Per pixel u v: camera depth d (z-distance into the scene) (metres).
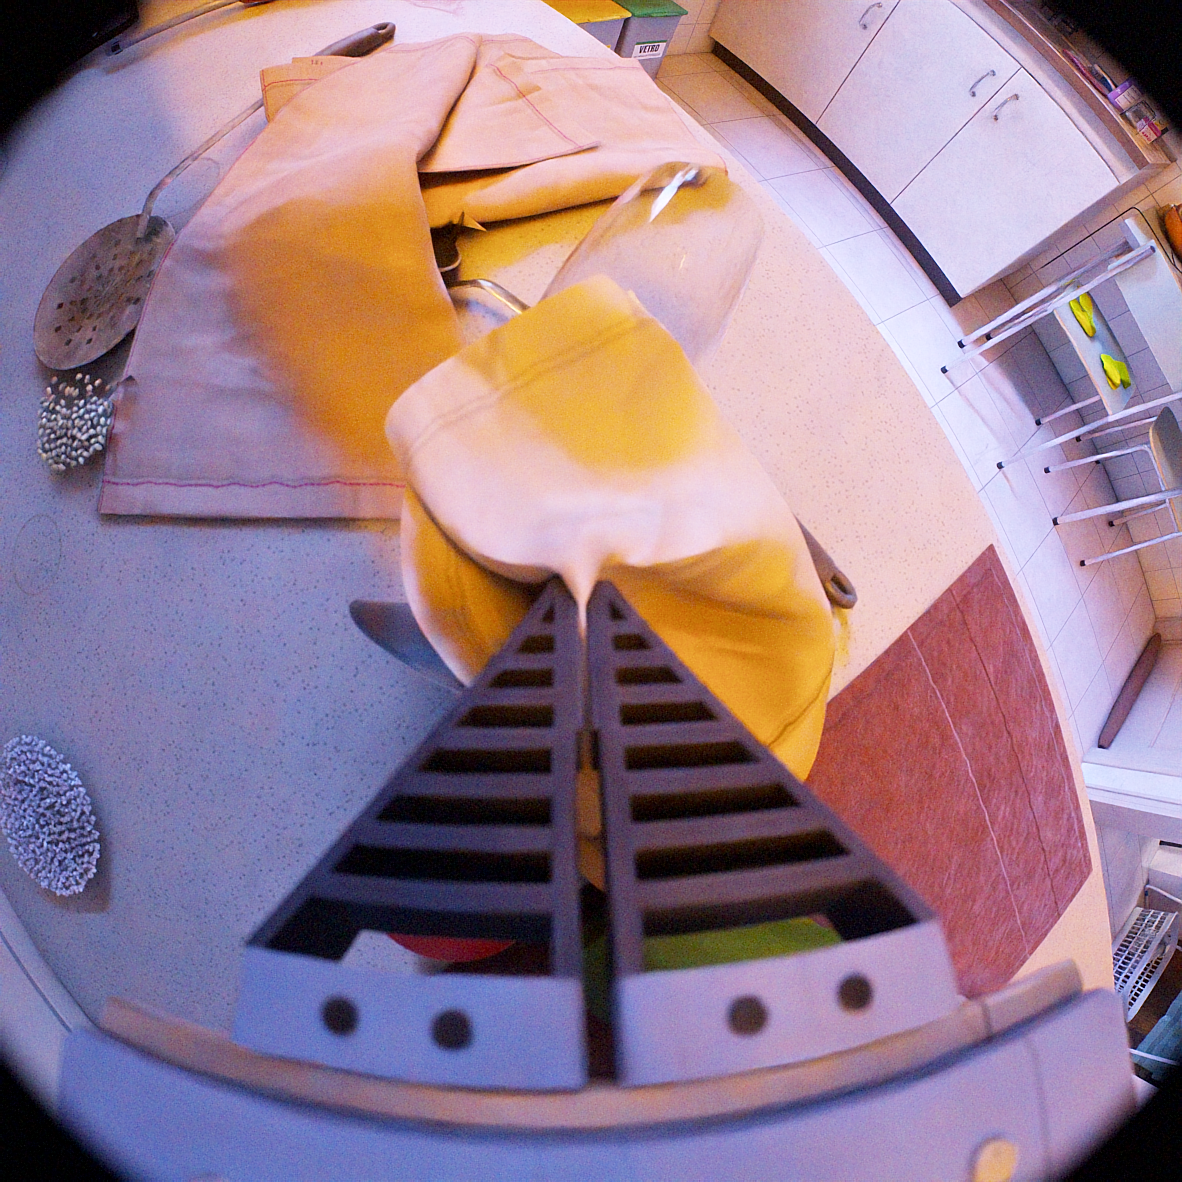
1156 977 1.202
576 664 0.085
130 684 0.177
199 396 0.189
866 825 0.225
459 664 0.141
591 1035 0.194
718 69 1.381
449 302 0.182
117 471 0.177
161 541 0.184
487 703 0.078
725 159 0.250
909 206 1.245
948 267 1.278
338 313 0.180
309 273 0.169
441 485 0.128
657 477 0.147
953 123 0.916
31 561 0.169
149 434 0.183
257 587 0.191
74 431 0.171
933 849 0.231
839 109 1.173
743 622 0.177
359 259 0.164
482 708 0.078
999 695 0.246
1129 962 1.244
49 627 0.169
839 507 0.237
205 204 0.188
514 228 0.222
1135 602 1.519
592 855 0.192
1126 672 1.475
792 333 0.243
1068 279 0.929
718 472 0.151
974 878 0.236
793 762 0.185
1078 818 0.256
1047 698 0.254
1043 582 1.390
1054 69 0.567
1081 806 0.261
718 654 0.193
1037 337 1.522
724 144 1.327
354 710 0.194
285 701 0.190
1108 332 1.004
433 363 0.190
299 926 0.051
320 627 0.195
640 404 0.143
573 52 0.242
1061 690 1.377
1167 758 1.058
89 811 0.166
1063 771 0.255
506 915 0.054
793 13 0.988
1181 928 1.286
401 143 0.149
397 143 0.148
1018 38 0.575
